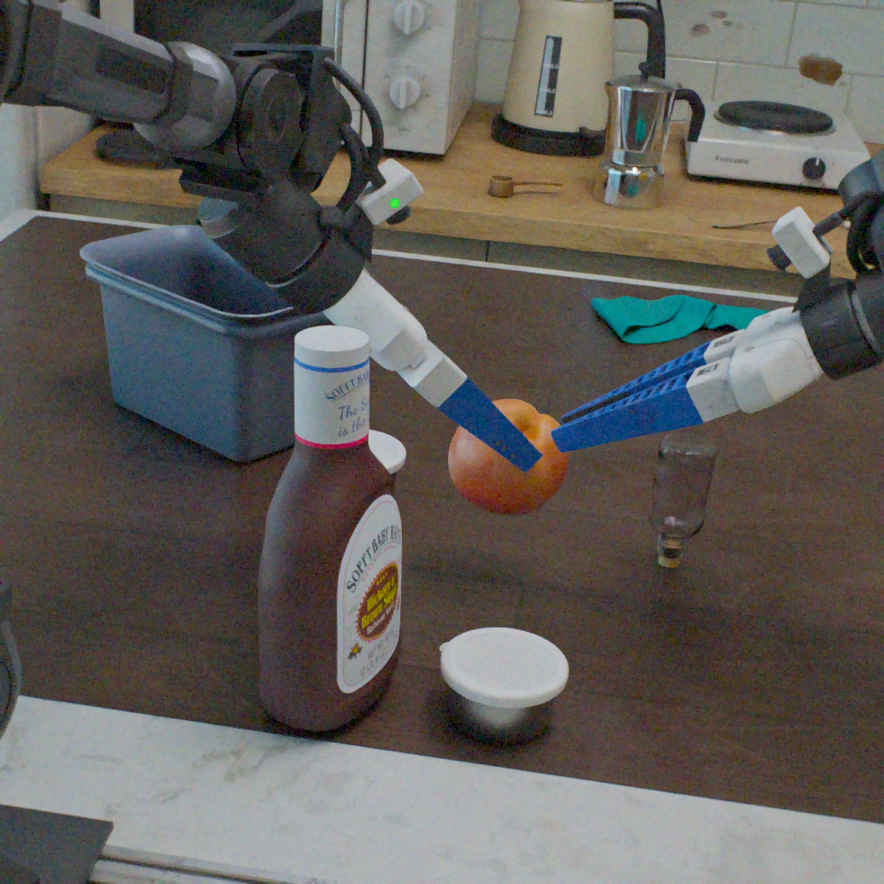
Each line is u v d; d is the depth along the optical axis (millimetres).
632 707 920
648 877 783
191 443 1210
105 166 1848
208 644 949
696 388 897
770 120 2021
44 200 1901
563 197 1870
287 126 804
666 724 906
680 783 855
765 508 1178
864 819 837
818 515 1174
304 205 855
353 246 884
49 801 803
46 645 935
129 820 794
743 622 1020
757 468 1244
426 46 1903
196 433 1197
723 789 853
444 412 890
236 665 930
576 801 835
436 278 1623
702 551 1107
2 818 750
